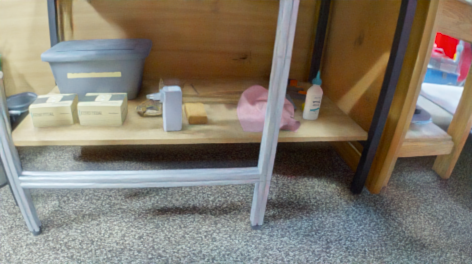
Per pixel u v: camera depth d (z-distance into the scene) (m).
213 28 1.309
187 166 1.169
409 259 0.812
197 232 0.873
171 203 0.974
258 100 1.136
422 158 1.384
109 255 0.754
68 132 0.844
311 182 1.145
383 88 0.908
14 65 1.190
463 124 1.107
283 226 0.925
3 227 0.761
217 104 1.119
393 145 0.996
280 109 0.714
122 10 1.192
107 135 0.851
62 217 0.848
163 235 0.847
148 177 0.738
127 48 1.007
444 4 0.829
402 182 1.185
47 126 0.863
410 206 1.044
